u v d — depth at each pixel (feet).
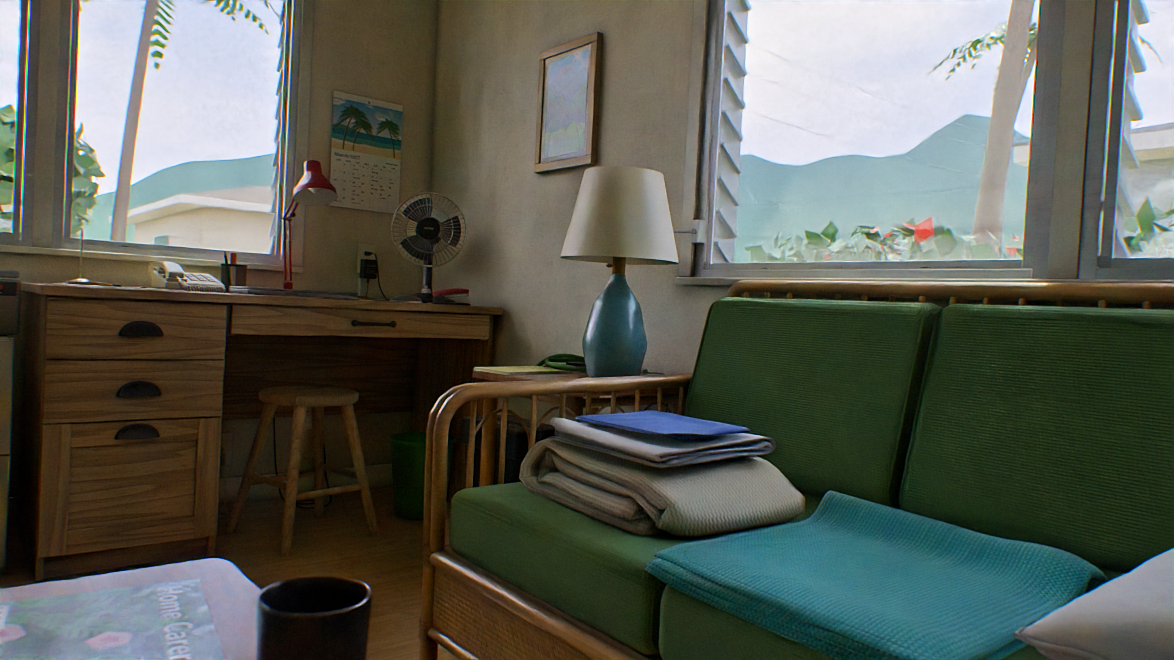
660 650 3.317
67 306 6.486
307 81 9.543
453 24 10.315
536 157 8.665
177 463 7.094
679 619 3.214
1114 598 2.296
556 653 3.800
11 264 7.839
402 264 10.494
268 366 9.304
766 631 2.901
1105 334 3.971
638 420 4.640
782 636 2.850
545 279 8.612
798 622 2.842
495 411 5.028
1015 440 4.125
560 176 8.453
